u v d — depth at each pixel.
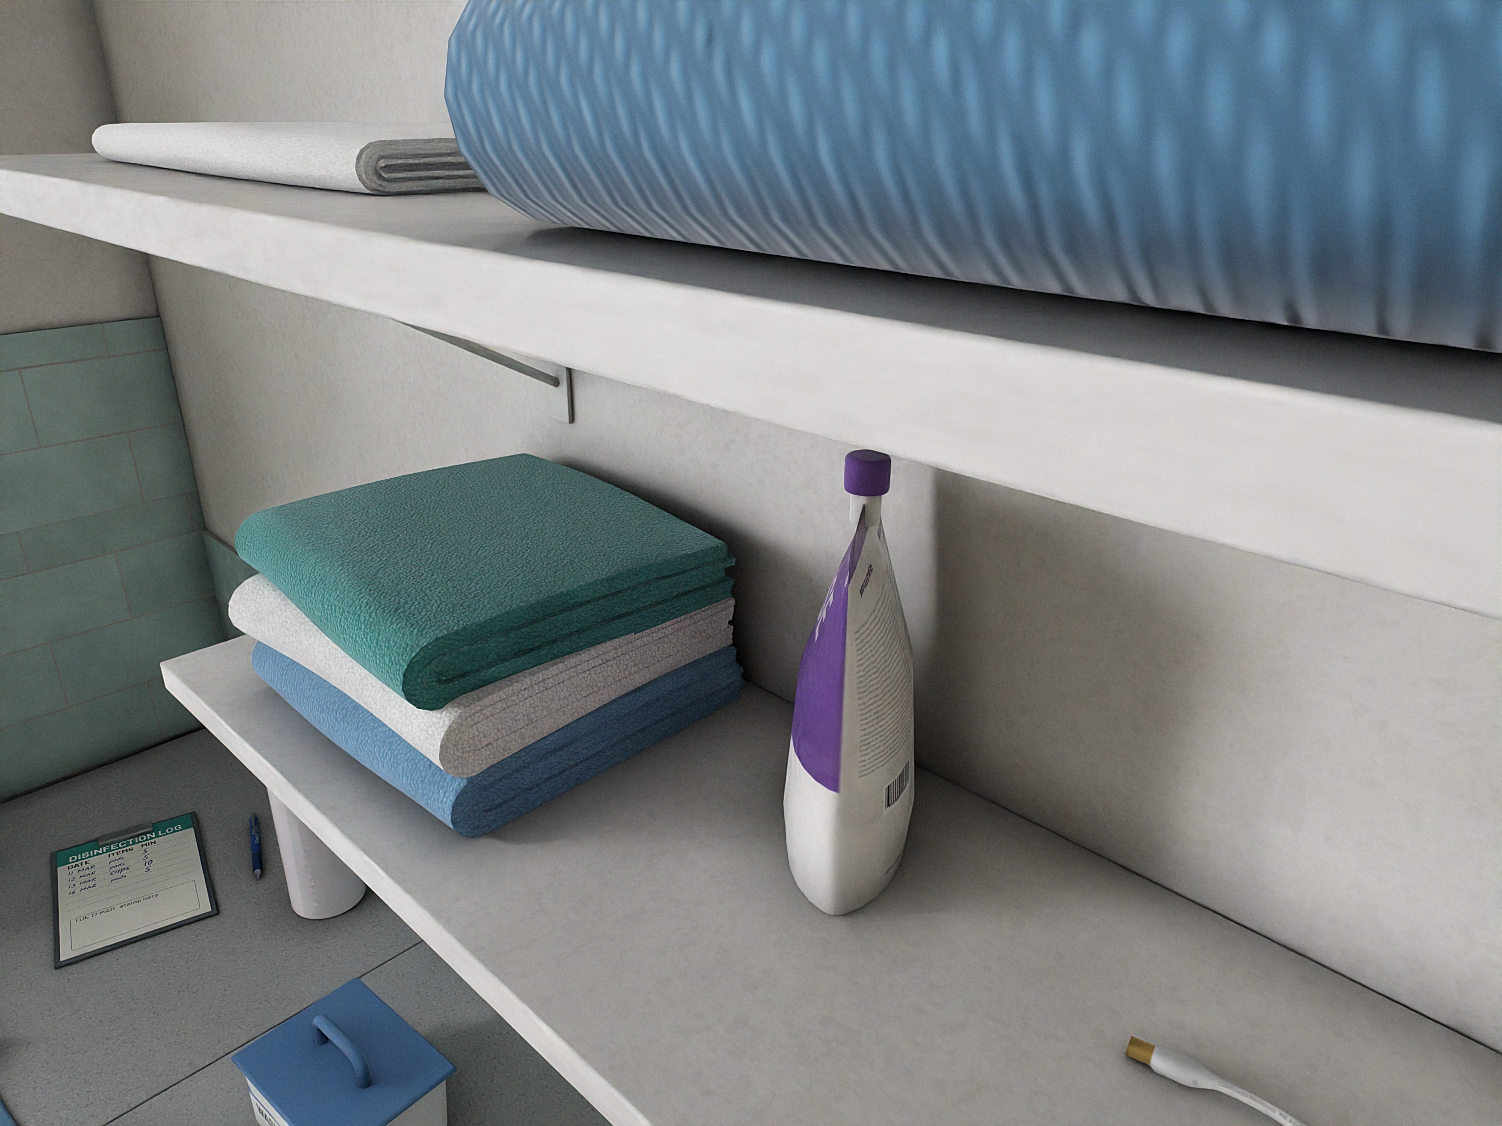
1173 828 0.533
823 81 0.169
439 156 0.379
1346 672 0.451
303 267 0.299
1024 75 0.145
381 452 1.034
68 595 1.381
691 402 0.696
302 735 0.665
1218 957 0.499
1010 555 0.554
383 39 0.827
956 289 0.192
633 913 0.522
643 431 0.739
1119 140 0.140
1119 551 0.510
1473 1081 0.437
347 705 0.621
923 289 0.192
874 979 0.484
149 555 1.440
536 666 0.580
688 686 0.666
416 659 0.525
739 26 0.179
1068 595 0.537
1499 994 0.445
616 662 0.617
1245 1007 0.471
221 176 0.455
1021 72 0.145
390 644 0.535
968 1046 0.450
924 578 0.600
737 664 0.706
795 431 0.637
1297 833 0.487
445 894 0.533
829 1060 0.443
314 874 1.170
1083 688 0.546
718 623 0.682
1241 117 0.128
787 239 0.204
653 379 0.206
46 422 1.307
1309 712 0.467
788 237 0.203
